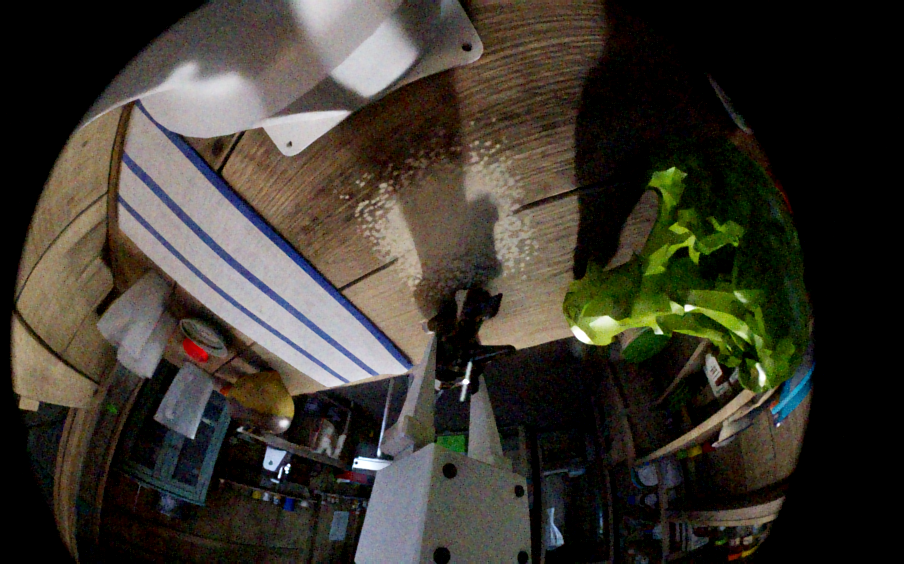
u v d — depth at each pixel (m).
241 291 0.206
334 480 2.527
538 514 2.493
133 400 0.747
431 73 0.064
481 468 0.088
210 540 1.119
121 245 0.141
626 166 0.079
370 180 0.121
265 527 1.660
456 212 0.133
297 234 0.156
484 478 0.085
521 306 0.192
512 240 0.142
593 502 3.399
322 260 0.175
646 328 0.794
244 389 0.285
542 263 0.154
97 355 0.231
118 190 0.080
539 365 1.706
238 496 1.575
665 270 0.073
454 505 0.070
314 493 2.320
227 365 0.387
